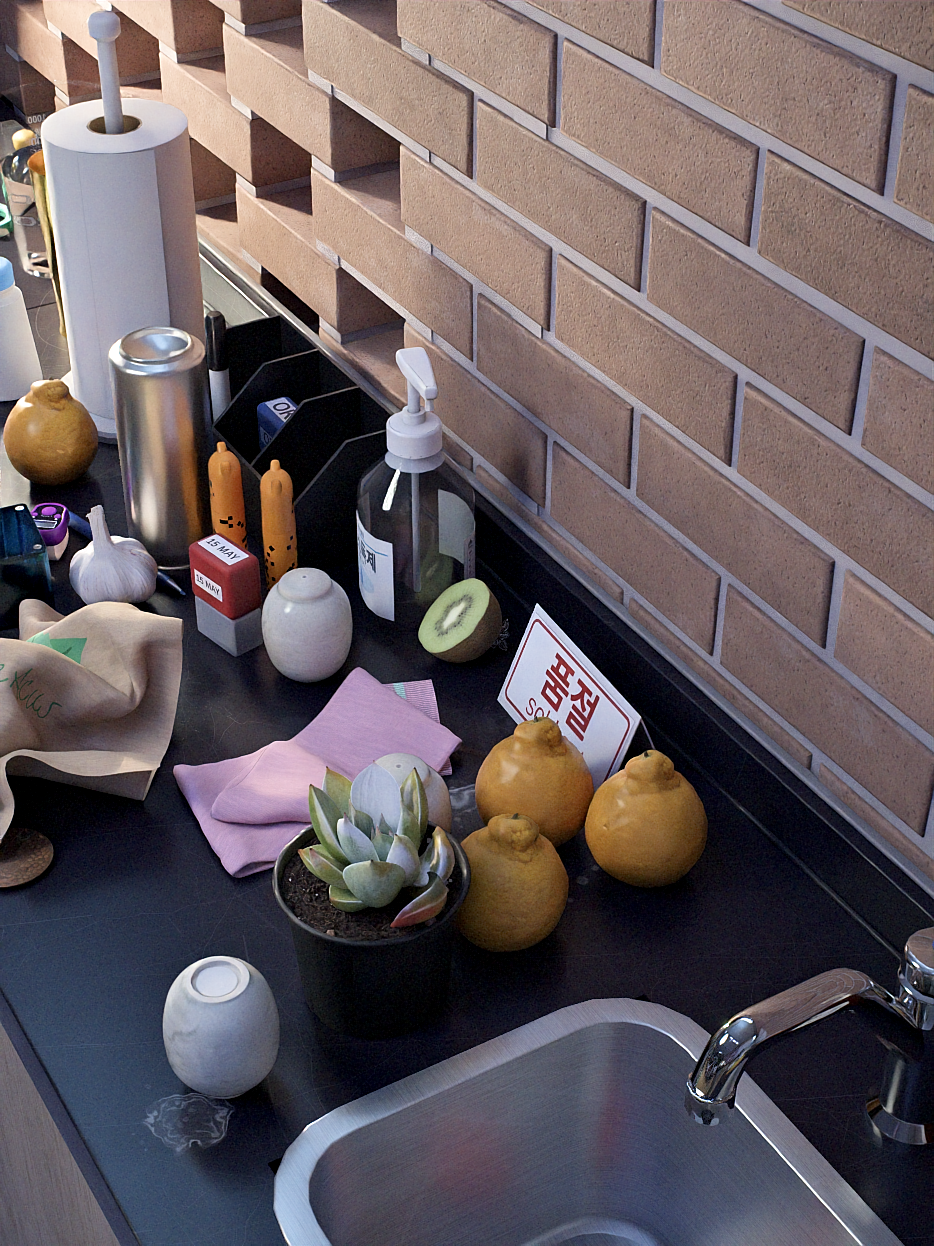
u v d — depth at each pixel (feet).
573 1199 3.770
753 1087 3.449
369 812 3.490
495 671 4.425
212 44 5.685
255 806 3.965
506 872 3.600
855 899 3.788
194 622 4.574
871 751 3.688
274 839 3.952
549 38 3.916
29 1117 4.225
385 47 4.525
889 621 3.520
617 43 3.724
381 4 4.722
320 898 3.471
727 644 4.011
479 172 4.319
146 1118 3.402
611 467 4.204
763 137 3.442
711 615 4.038
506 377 4.489
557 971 3.683
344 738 4.208
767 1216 3.415
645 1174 3.726
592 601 4.386
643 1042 3.587
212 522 4.595
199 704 4.327
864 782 3.738
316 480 4.593
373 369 5.146
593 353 4.130
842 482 3.518
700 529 3.972
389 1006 3.488
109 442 5.219
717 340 3.724
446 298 4.641
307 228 5.305
